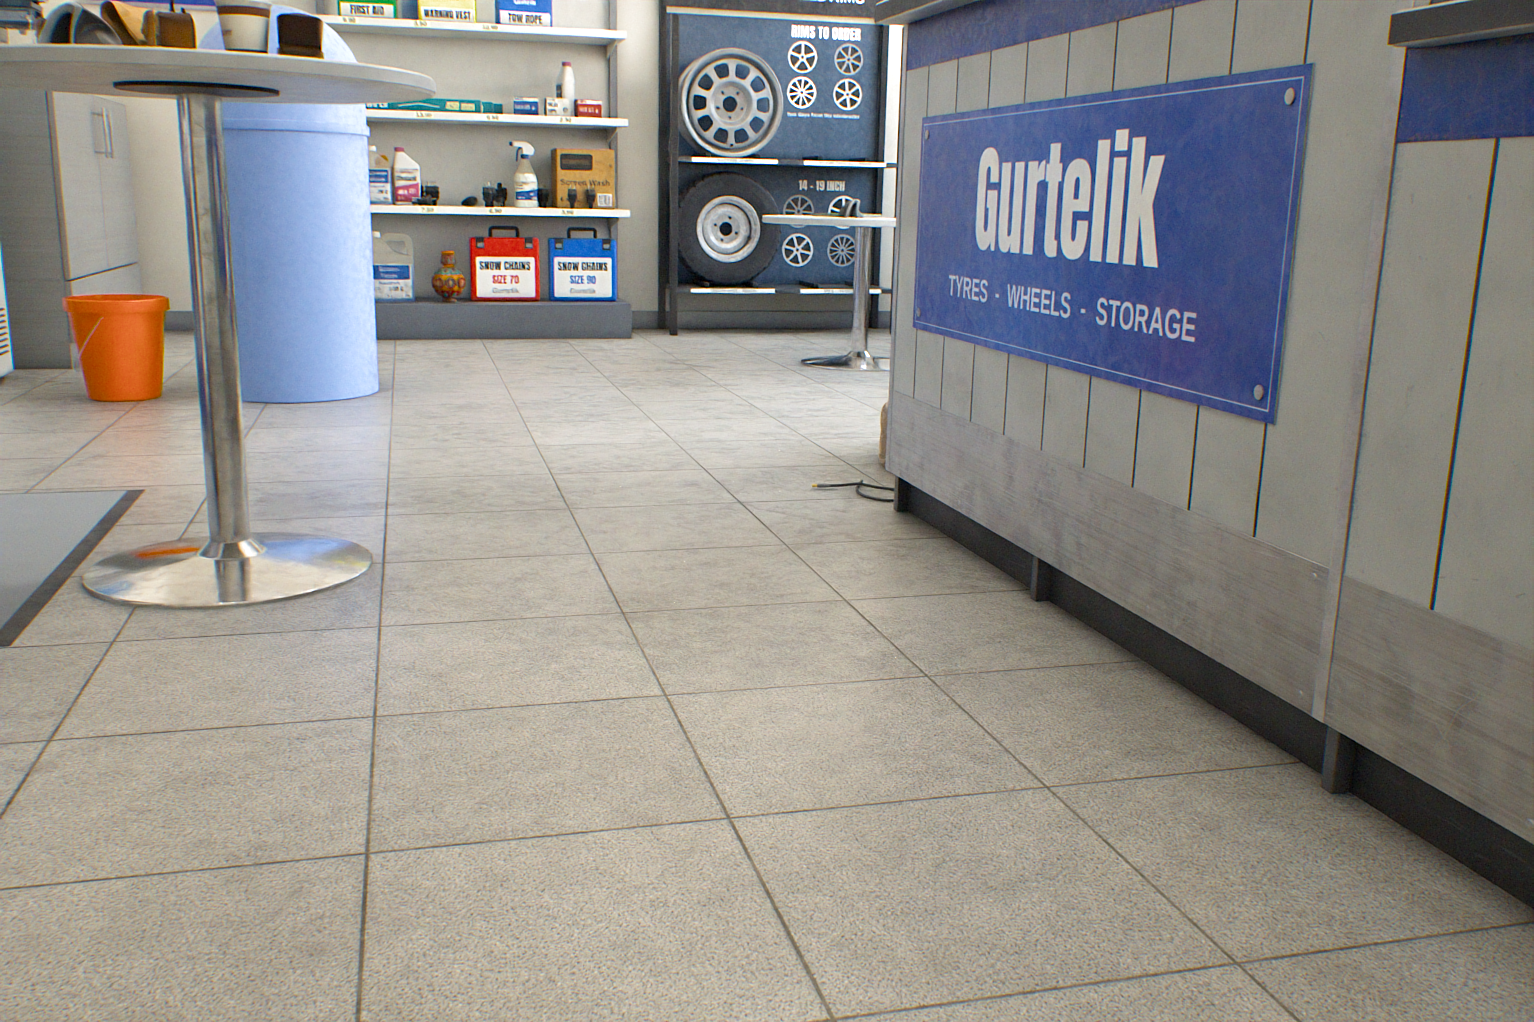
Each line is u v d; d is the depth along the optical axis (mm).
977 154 2099
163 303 3684
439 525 2392
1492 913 1144
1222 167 1473
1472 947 1090
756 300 6108
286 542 2165
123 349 3624
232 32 1789
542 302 5561
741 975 1028
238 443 2031
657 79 5777
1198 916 1128
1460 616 1164
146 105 5303
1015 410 2008
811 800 1330
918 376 2387
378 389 4005
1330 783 1368
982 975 1035
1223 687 1583
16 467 2800
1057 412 1877
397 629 1820
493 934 1077
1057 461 1880
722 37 5806
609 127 5592
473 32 5310
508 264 5523
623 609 1930
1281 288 1381
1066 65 1814
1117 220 1694
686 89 5582
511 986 1007
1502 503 1114
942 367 2276
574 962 1041
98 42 1723
